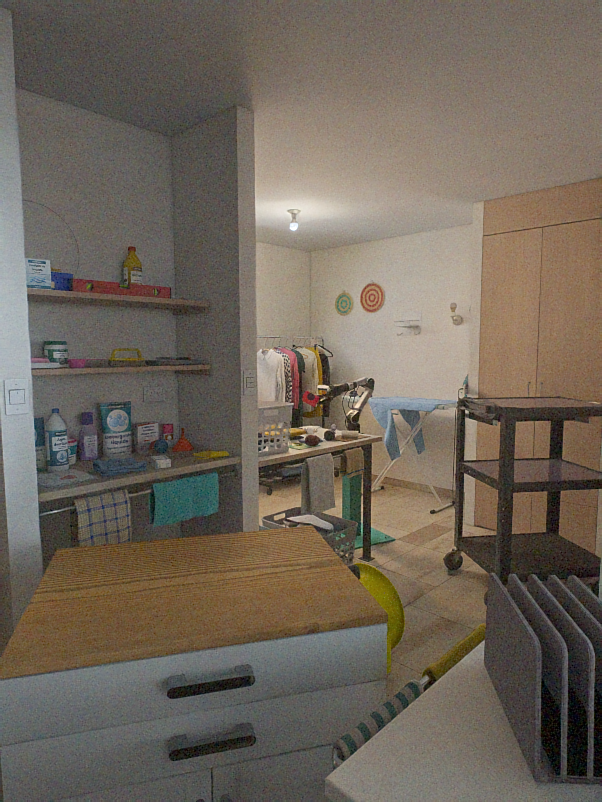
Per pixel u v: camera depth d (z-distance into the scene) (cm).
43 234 228.6
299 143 277.5
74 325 240.7
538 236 362.3
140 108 236.7
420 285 495.2
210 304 256.9
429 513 443.2
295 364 506.4
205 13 169.7
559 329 357.5
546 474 292.6
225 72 206.0
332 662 113.6
